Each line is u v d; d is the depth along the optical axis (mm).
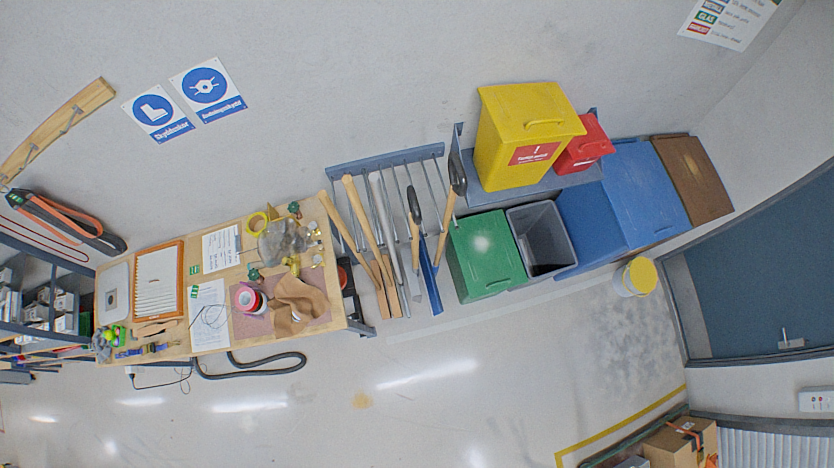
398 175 1343
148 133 689
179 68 560
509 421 1807
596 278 2080
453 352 1962
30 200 558
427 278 2051
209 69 599
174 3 407
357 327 1446
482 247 1634
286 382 1912
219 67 607
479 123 1021
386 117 978
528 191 1195
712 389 1490
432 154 1202
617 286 2003
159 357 1104
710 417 1417
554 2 628
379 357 1962
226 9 477
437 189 1554
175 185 953
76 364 1882
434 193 1589
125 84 516
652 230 1190
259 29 557
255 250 1250
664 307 1985
